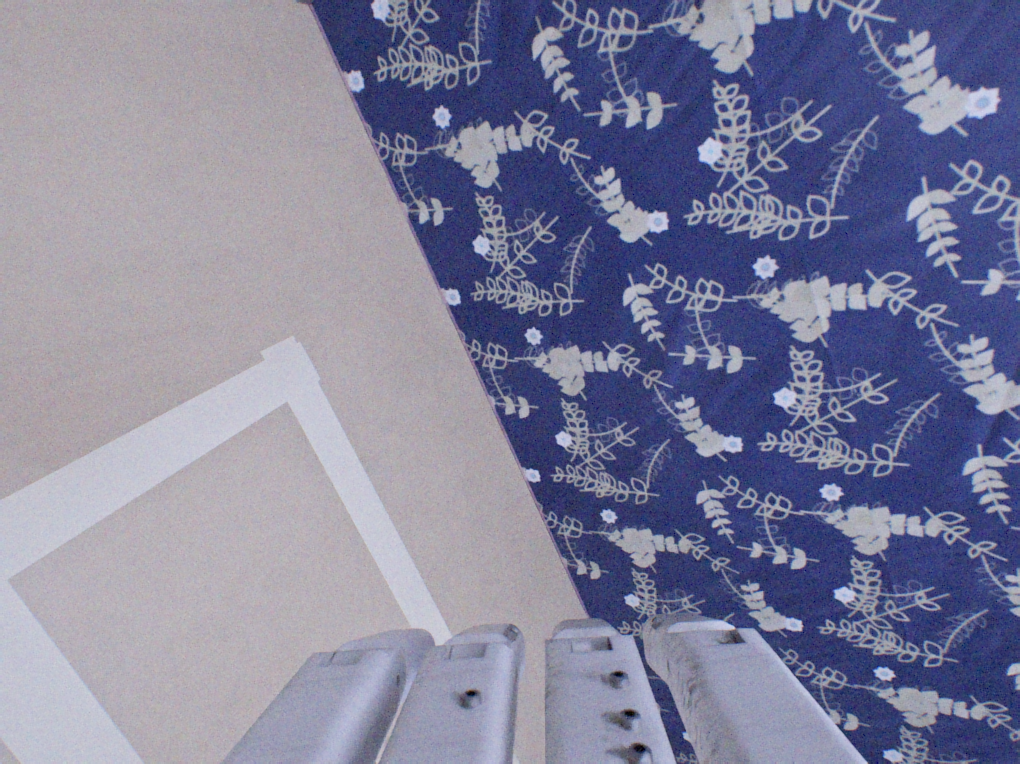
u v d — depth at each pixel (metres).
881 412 0.512
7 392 0.294
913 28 0.400
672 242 0.522
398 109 0.571
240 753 0.069
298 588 0.410
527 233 0.572
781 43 0.432
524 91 0.518
